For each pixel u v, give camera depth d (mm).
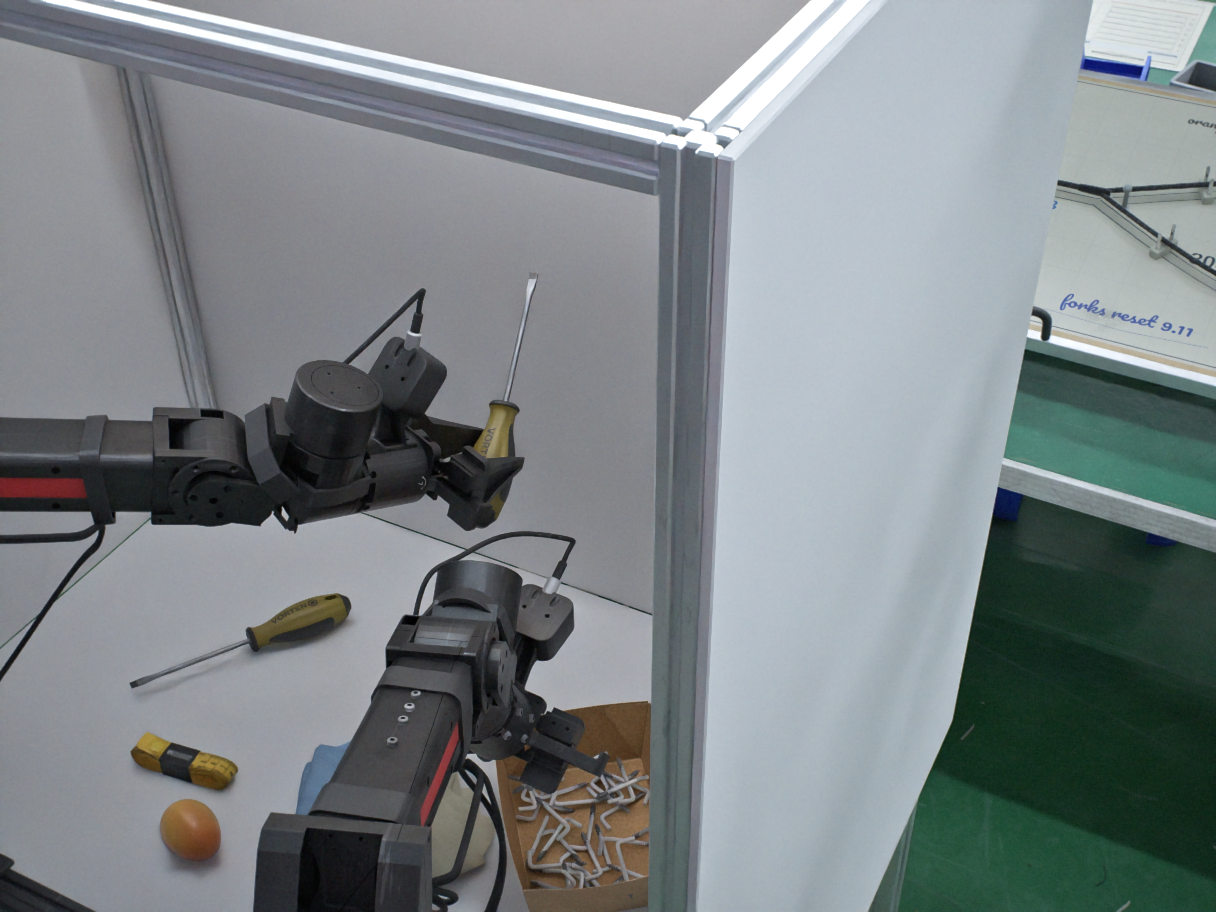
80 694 1446
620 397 1379
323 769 1328
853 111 571
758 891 822
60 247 1417
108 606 1541
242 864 1291
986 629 2575
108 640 1502
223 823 1325
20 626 1513
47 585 1531
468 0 1215
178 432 1069
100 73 1401
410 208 1370
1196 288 1675
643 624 1515
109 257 1479
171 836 1272
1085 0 961
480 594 1054
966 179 790
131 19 559
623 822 1322
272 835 770
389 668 933
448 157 1316
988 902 2148
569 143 501
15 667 1475
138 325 1544
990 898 2154
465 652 952
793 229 545
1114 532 2769
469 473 1128
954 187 769
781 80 514
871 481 789
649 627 1511
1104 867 2192
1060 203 1783
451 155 1313
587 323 1348
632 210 1255
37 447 1016
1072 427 1698
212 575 1576
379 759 844
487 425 1228
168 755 1358
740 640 640
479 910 1253
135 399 1572
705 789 657
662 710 637
